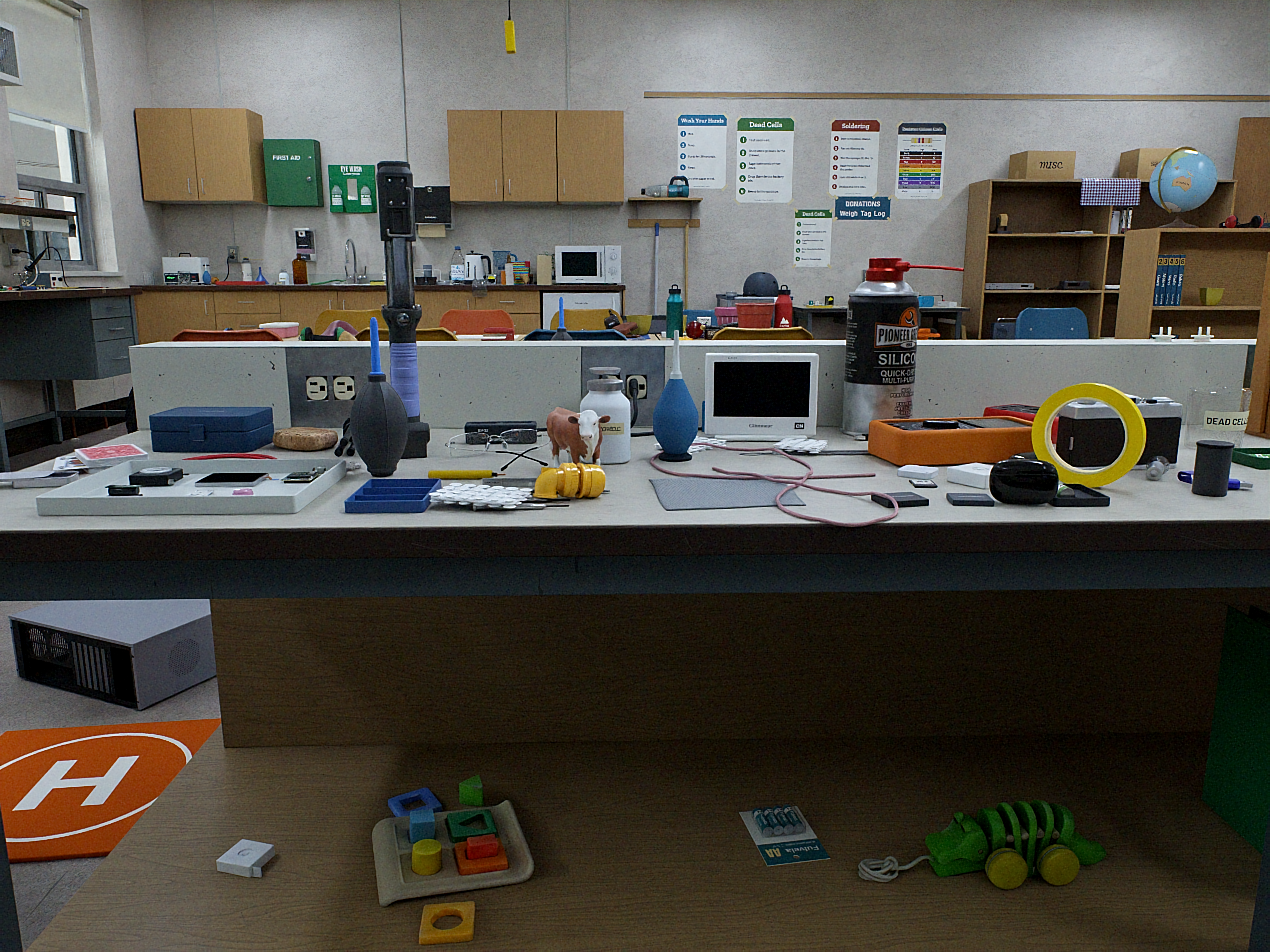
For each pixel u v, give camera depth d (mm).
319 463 1065
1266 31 7008
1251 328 5127
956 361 1389
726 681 1525
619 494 974
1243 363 1404
